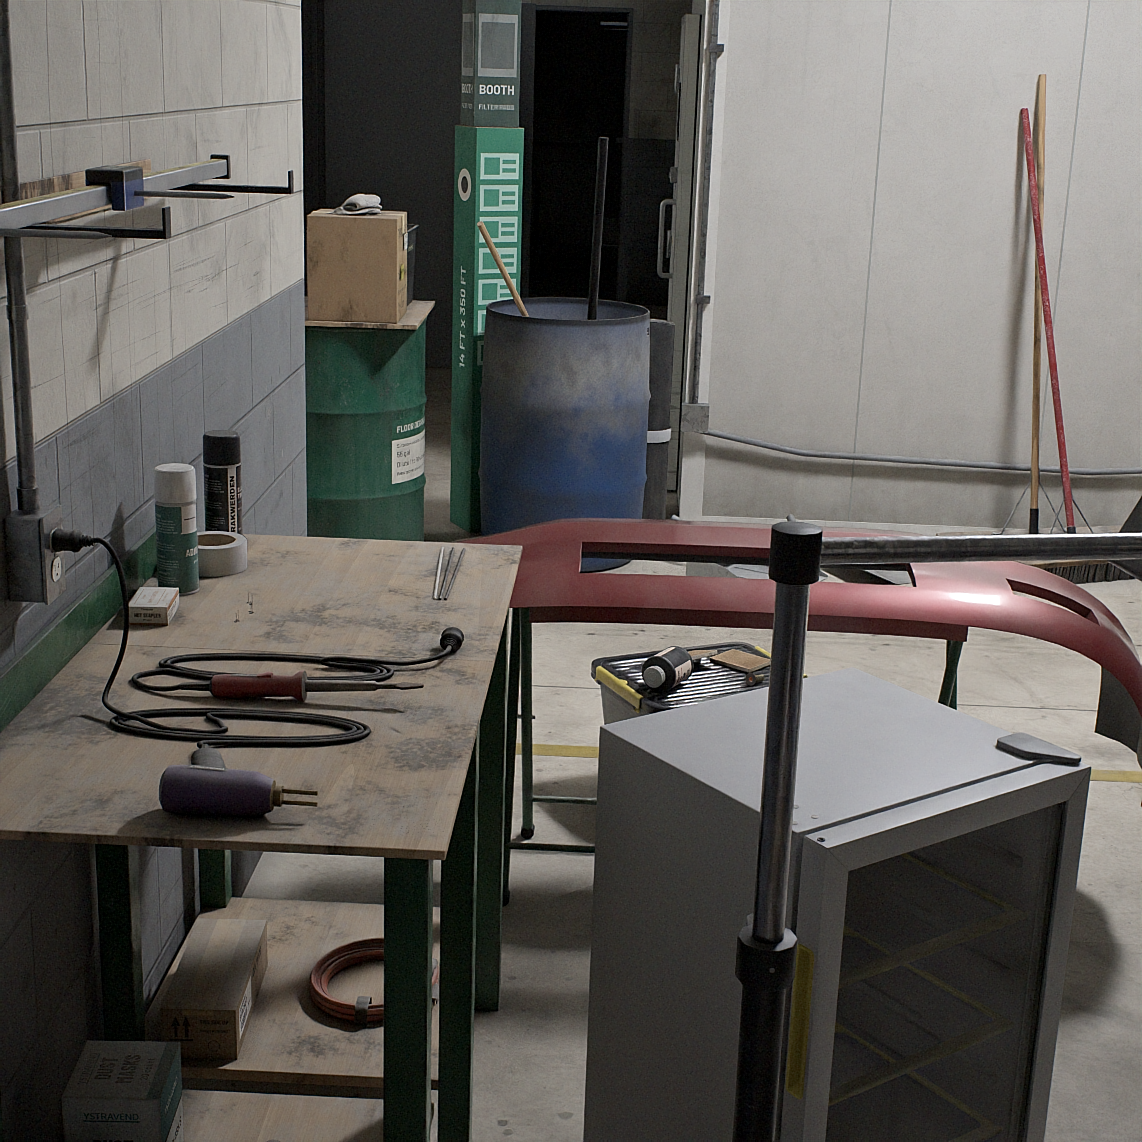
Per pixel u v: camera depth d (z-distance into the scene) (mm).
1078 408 6533
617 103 16826
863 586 3408
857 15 6169
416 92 9644
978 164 6297
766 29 6194
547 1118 2944
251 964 2857
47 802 1965
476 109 6149
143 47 2694
